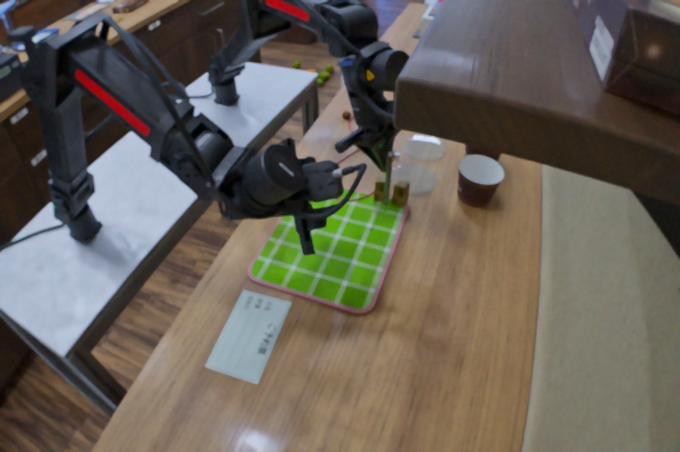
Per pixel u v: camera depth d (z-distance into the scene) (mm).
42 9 4360
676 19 113
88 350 627
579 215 571
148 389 568
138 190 838
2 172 1146
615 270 396
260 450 516
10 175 1184
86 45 435
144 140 488
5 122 1108
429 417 549
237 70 976
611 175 131
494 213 825
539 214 824
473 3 204
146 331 1578
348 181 887
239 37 828
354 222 800
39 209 1340
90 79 441
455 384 582
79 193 651
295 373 596
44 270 688
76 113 546
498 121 135
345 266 728
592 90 139
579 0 197
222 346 623
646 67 126
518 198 856
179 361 603
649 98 133
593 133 124
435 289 699
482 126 139
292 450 518
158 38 1695
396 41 1422
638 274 339
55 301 642
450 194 862
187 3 1792
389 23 3857
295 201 571
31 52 1194
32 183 1282
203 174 488
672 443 207
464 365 603
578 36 181
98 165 902
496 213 825
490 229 794
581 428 358
